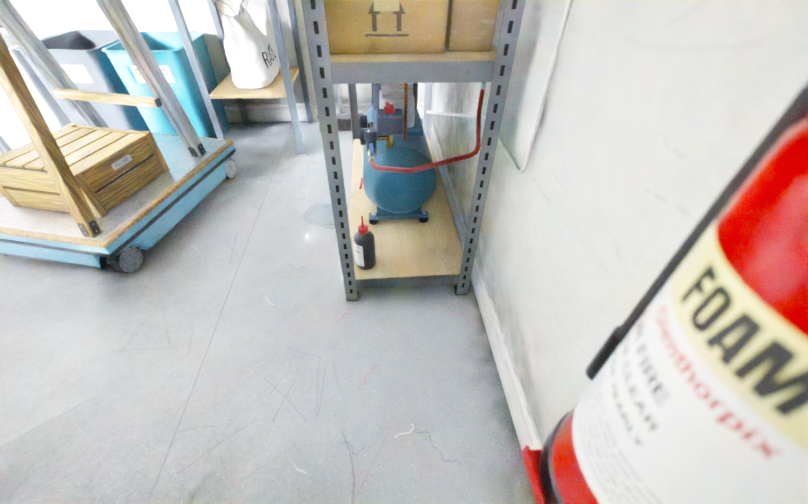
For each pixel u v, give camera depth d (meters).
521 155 0.778
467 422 0.878
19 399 0.908
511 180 0.843
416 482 0.780
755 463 0.155
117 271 1.191
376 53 0.725
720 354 0.157
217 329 1.070
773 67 0.286
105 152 1.202
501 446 0.838
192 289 1.186
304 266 1.275
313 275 1.243
